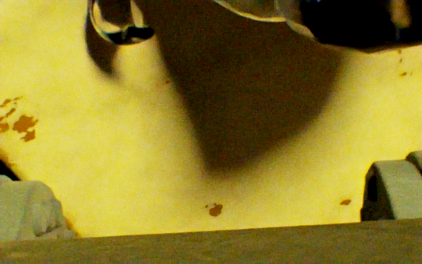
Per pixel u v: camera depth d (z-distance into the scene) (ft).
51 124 0.793
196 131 0.855
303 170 0.930
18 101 0.769
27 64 0.755
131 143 0.834
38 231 0.315
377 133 0.943
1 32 0.732
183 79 0.821
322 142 0.921
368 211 0.334
